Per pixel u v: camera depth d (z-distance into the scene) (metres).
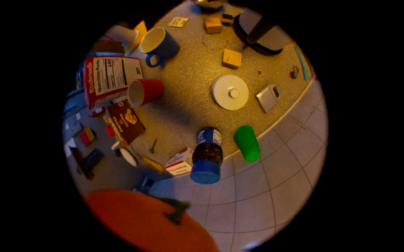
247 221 0.070
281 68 0.104
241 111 0.226
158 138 0.352
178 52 0.167
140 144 0.418
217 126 0.268
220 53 0.152
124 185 0.842
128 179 0.984
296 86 0.102
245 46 0.115
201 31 0.115
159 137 0.347
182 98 0.245
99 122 0.946
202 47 0.150
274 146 0.166
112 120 0.197
